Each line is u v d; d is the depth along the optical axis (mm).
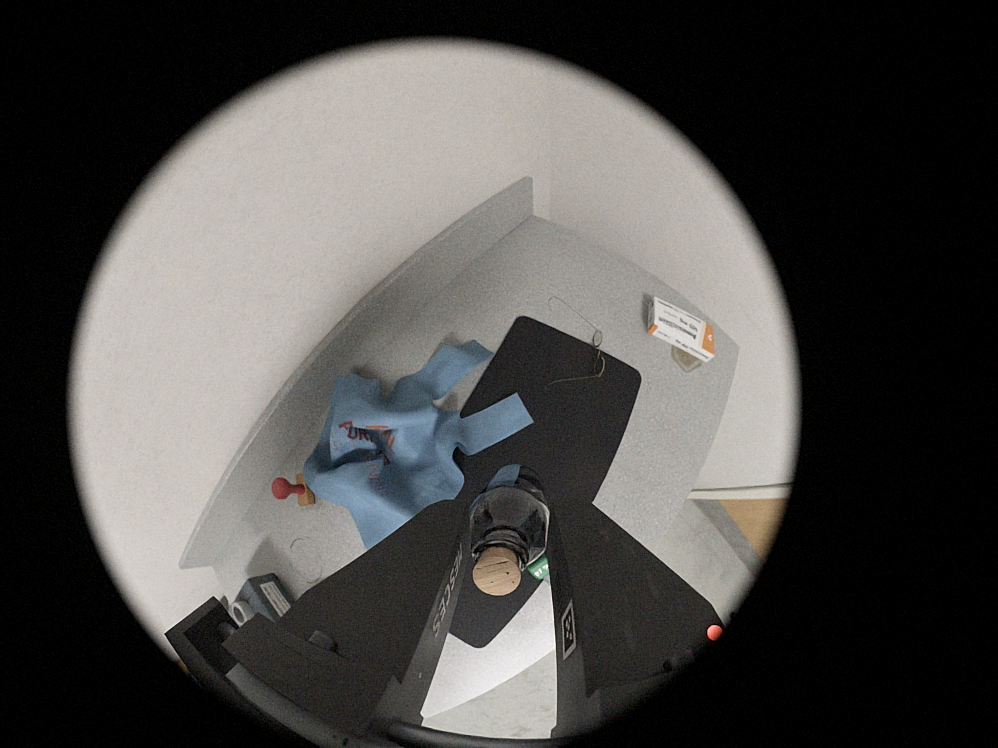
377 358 388
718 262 218
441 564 60
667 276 347
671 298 281
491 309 361
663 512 212
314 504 341
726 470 477
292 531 337
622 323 297
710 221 180
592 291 325
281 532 342
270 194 149
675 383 250
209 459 271
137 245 83
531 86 172
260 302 218
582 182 333
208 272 154
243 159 106
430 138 197
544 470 271
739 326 249
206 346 195
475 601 242
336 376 357
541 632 209
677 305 275
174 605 320
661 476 226
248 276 189
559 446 275
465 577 255
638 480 236
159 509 221
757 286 165
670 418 241
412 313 387
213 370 217
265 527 353
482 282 382
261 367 269
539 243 380
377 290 313
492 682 194
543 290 348
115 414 128
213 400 236
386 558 64
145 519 200
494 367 327
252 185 130
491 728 608
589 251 348
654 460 235
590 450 262
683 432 230
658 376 261
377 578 55
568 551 55
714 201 147
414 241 309
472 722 654
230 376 240
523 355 321
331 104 111
